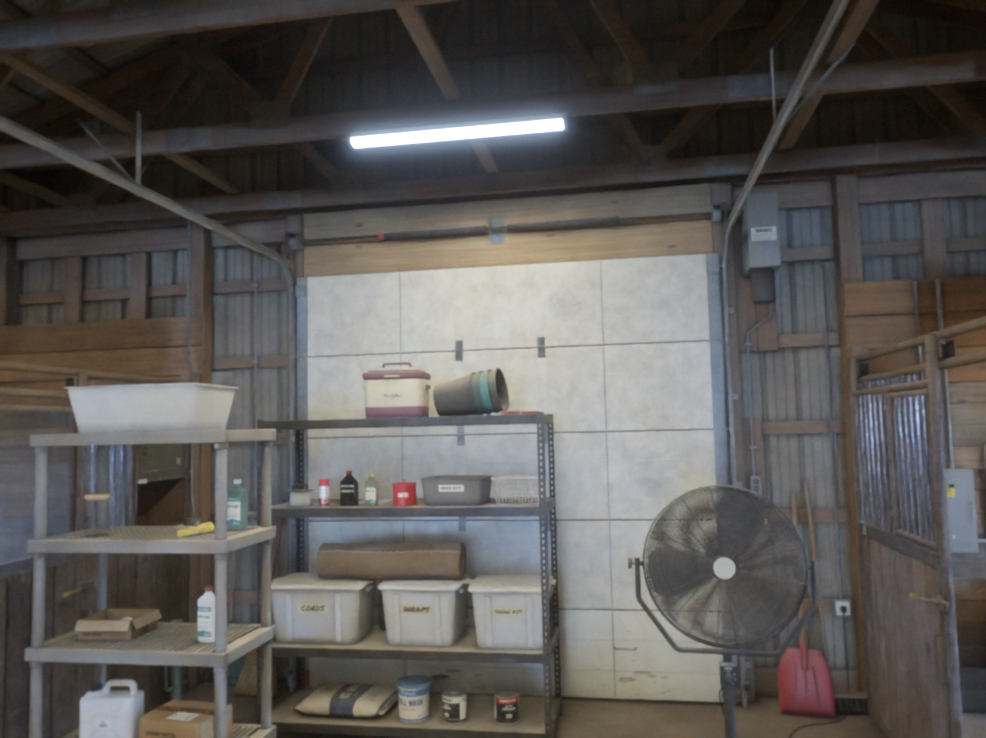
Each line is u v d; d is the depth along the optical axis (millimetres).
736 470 5139
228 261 6091
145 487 5237
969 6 4953
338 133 4298
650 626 5104
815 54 2601
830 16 2442
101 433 3180
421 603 4604
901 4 5227
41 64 5687
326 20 4363
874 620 4498
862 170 5191
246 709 5121
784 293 5340
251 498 5905
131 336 5927
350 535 5497
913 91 5174
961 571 4830
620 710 4945
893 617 4173
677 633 5072
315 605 4706
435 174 5834
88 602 4541
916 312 4958
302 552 5302
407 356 5522
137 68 5939
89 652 3117
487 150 4957
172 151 4473
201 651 3068
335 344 5621
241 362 5948
